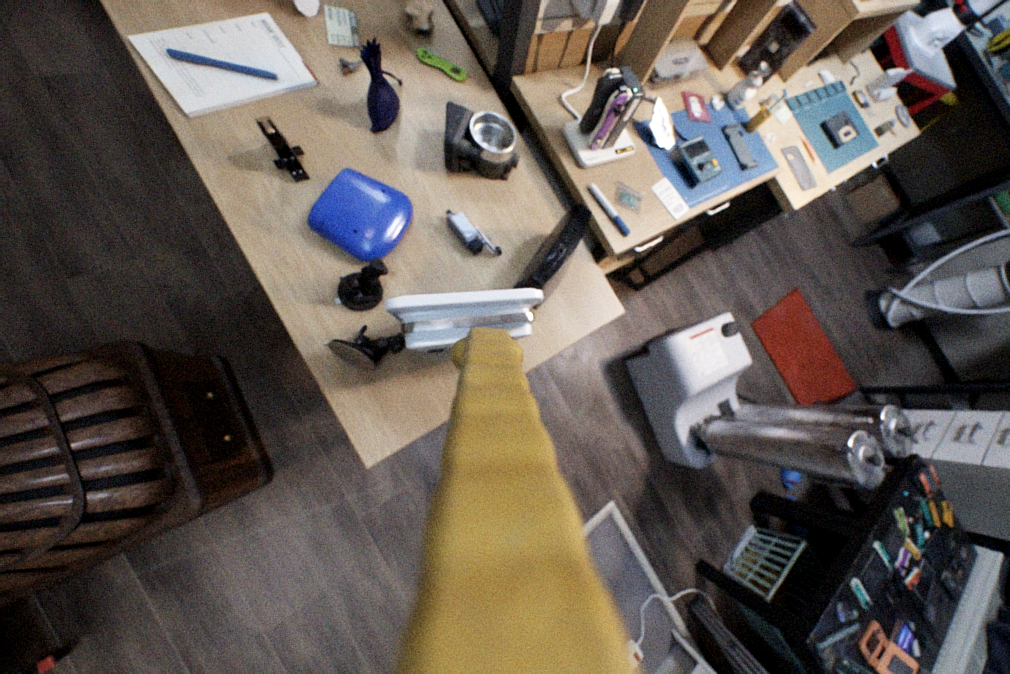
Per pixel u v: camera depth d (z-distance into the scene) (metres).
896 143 1.069
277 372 1.007
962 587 1.171
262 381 0.990
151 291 0.948
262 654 0.867
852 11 0.752
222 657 0.842
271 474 0.940
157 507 0.649
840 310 2.018
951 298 1.782
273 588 0.901
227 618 0.860
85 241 0.923
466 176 0.538
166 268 0.970
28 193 0.904
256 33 0.466
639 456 1.355
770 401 1.664
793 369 1.760
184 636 0.828
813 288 1.974
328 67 0.499
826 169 0.889
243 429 0.913
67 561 0.558
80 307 0.891
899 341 2.159
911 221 1.914
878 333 2.100
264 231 0.425
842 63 1.060
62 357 0.608
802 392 1.746
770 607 1.039
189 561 0.858
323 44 0.504
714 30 0.773
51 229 0.905
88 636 0.777
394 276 0.467
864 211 2.265
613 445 1.327
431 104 0.544
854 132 0.955
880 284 2.227
